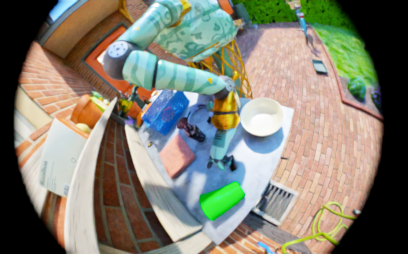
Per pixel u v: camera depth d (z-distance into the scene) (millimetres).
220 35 323
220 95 203
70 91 406
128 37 108
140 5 1160
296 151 742
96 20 708
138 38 121
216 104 225
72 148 87
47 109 132
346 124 401
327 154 495
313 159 587
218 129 234
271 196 669
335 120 529
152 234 163
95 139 107
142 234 144
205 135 412
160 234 177
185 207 285
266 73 1466
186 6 157
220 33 317
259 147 275
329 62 714
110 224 112
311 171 550
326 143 543
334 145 465
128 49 110
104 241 63
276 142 252
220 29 305
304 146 707
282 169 751
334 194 264
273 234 339
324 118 643
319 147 587
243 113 324
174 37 290
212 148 233
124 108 803
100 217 108
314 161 570
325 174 432
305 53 1117
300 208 442
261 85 1405
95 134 117
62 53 506
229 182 269
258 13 2583
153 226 194
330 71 687
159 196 265
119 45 101
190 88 175
